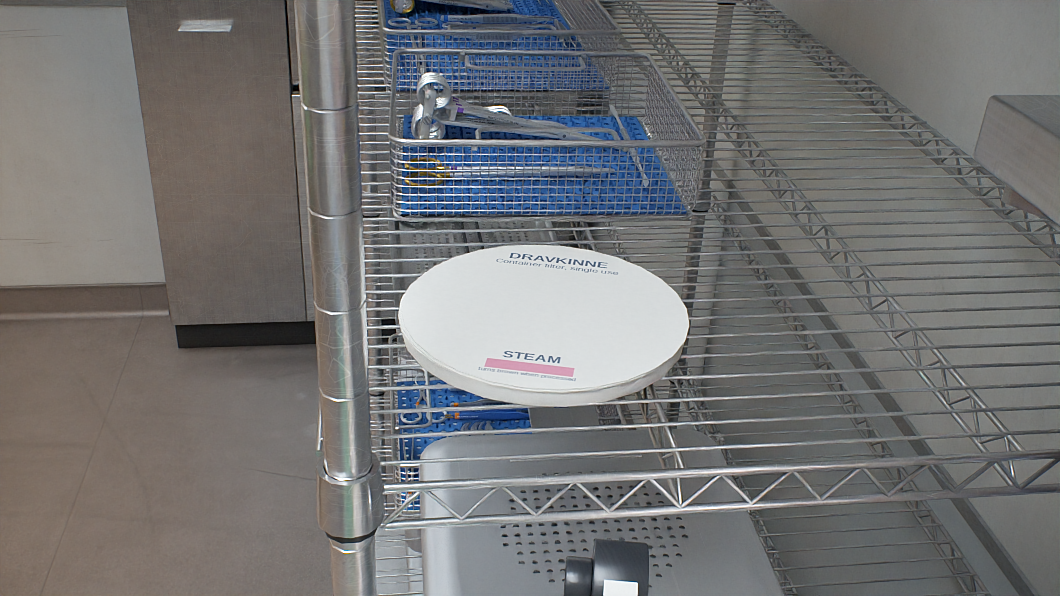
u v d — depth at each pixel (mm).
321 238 492
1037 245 854
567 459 947
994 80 1042
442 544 849
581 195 841
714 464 955
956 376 684
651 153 977
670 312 706
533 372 635
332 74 453
